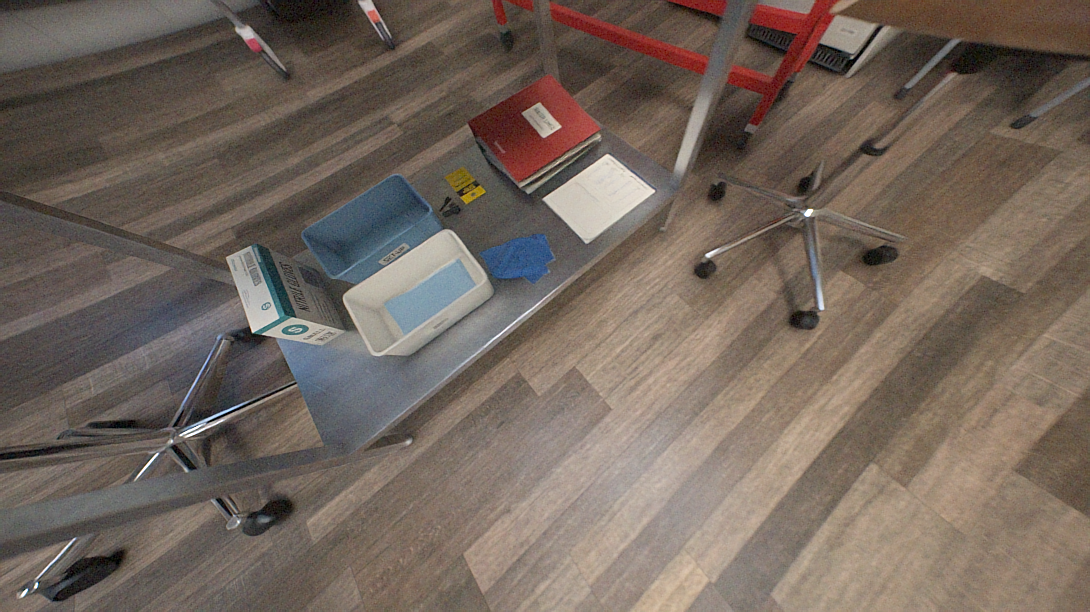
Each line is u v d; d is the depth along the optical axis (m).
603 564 0.617
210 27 1.561
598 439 0.707
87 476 0.790
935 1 0.324
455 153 1.132
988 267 0.782
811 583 0.581
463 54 1.367
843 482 0.635
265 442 0.779
